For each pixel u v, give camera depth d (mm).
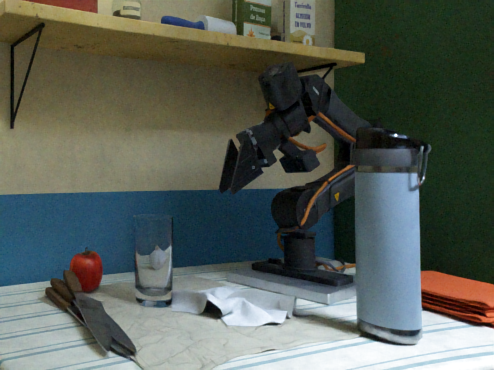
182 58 1208
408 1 1350
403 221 735
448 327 836
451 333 808
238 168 1023
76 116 1145
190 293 880
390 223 738
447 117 1265
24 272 1083
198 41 1046
